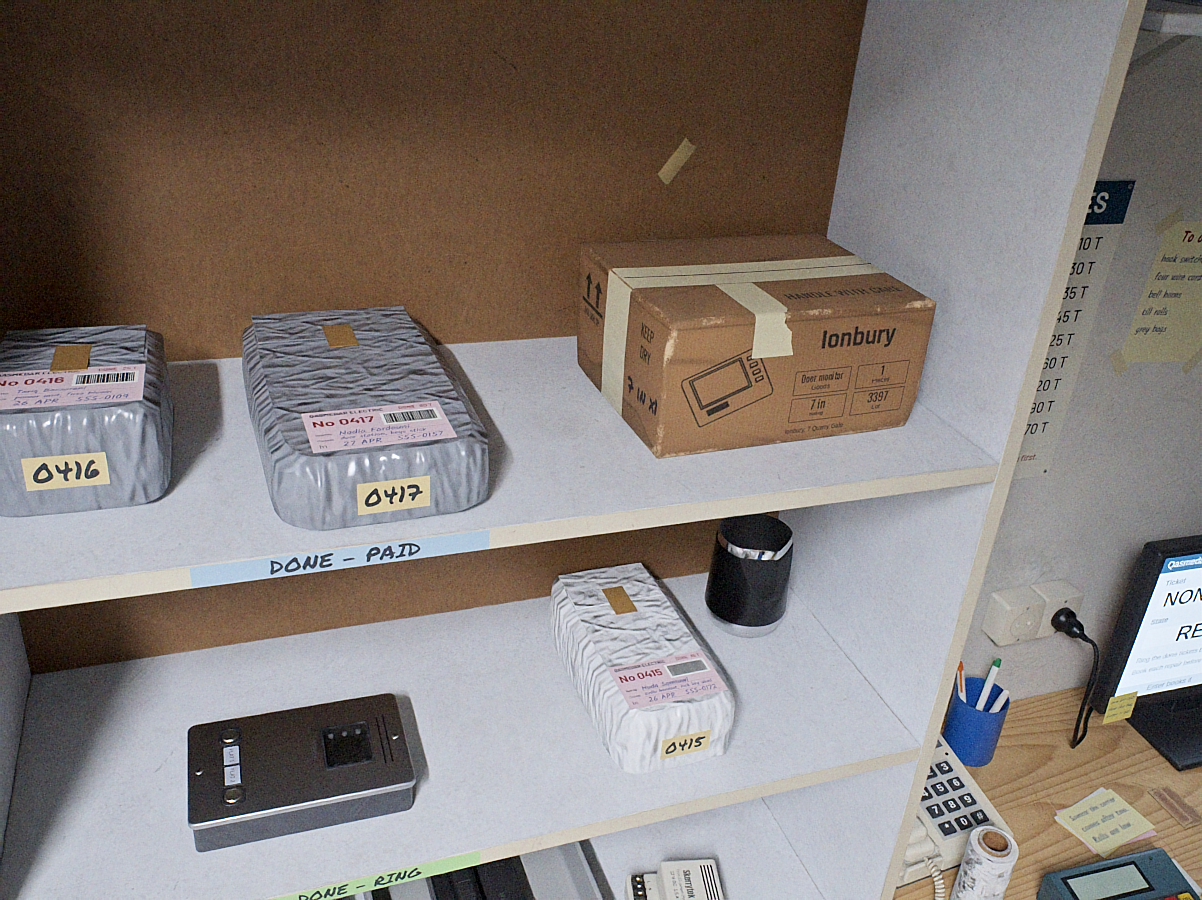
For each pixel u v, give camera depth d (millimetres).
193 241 923
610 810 964
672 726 983
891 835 1139
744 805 1410
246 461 820
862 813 1190
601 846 1330
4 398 717
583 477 842
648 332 859
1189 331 1434
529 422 917
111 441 719
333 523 738
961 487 976
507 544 778
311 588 1122
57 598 675
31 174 856
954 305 962
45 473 711
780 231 1126
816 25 1035
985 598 1539
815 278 948
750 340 858
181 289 937
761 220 1112
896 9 1001
